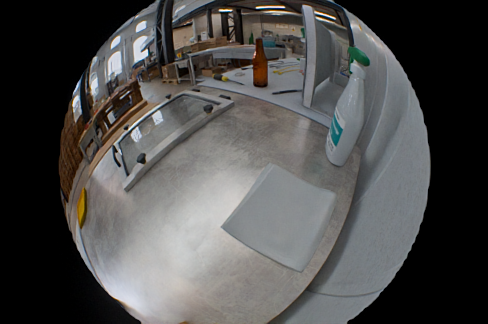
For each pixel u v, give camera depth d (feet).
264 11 10.885
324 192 0.772
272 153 1.026
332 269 0.525
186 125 1.202
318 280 0.565
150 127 1.297
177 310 0.355
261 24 15.518
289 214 0.733
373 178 0.675
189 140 1.166
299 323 0.225
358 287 0.174
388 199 0.355
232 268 0.587
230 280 0.543
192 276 0.546
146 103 4.494
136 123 1.412
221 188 0.878
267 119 1.279
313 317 0.210
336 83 2.171
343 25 5.069
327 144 0.972
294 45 16.249
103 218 0.682
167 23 6.765
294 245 0.615
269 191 0.821
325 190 0.781
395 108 0.368
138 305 0.227
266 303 0.438
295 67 2.713
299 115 1.318
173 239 0.678
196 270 0.572
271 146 1.068
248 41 20.670
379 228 0.326
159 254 0.607
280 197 0.799
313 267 0.541
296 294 0.451
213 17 12.488
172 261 0.591
